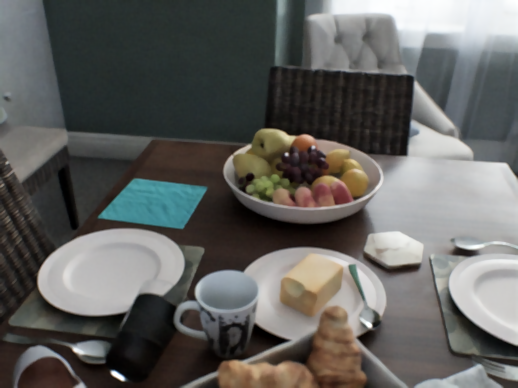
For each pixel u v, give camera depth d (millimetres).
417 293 843
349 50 2314
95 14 2635
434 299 831
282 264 881
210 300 729
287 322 758
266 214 986
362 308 787
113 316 778
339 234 991
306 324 767
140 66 2741
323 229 1006
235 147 1336
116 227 999
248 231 995
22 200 1020
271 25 2548
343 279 860
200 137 2901
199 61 2686
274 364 604
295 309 796
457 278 842
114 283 835
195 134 2896
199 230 995
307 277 788
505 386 680
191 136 2905
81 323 764
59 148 2094
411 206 1088
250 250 941
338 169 1148
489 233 1002
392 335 759
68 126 2977
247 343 718
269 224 1018
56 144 2063
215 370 697
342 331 582
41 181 1986
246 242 963
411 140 2108
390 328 772
